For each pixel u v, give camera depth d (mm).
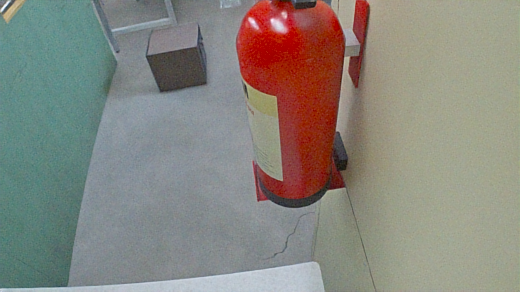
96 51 2245
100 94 2259
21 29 1371
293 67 377
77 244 1645
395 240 417
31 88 1444
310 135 478
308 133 473
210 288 611
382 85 390
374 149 458
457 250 263
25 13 1402
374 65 404
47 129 1559
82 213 1765
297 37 362
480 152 217
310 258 1533
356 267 655
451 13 221
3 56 1235
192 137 2052
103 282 1510
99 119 2203
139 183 1868
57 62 1706
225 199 1766
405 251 385
